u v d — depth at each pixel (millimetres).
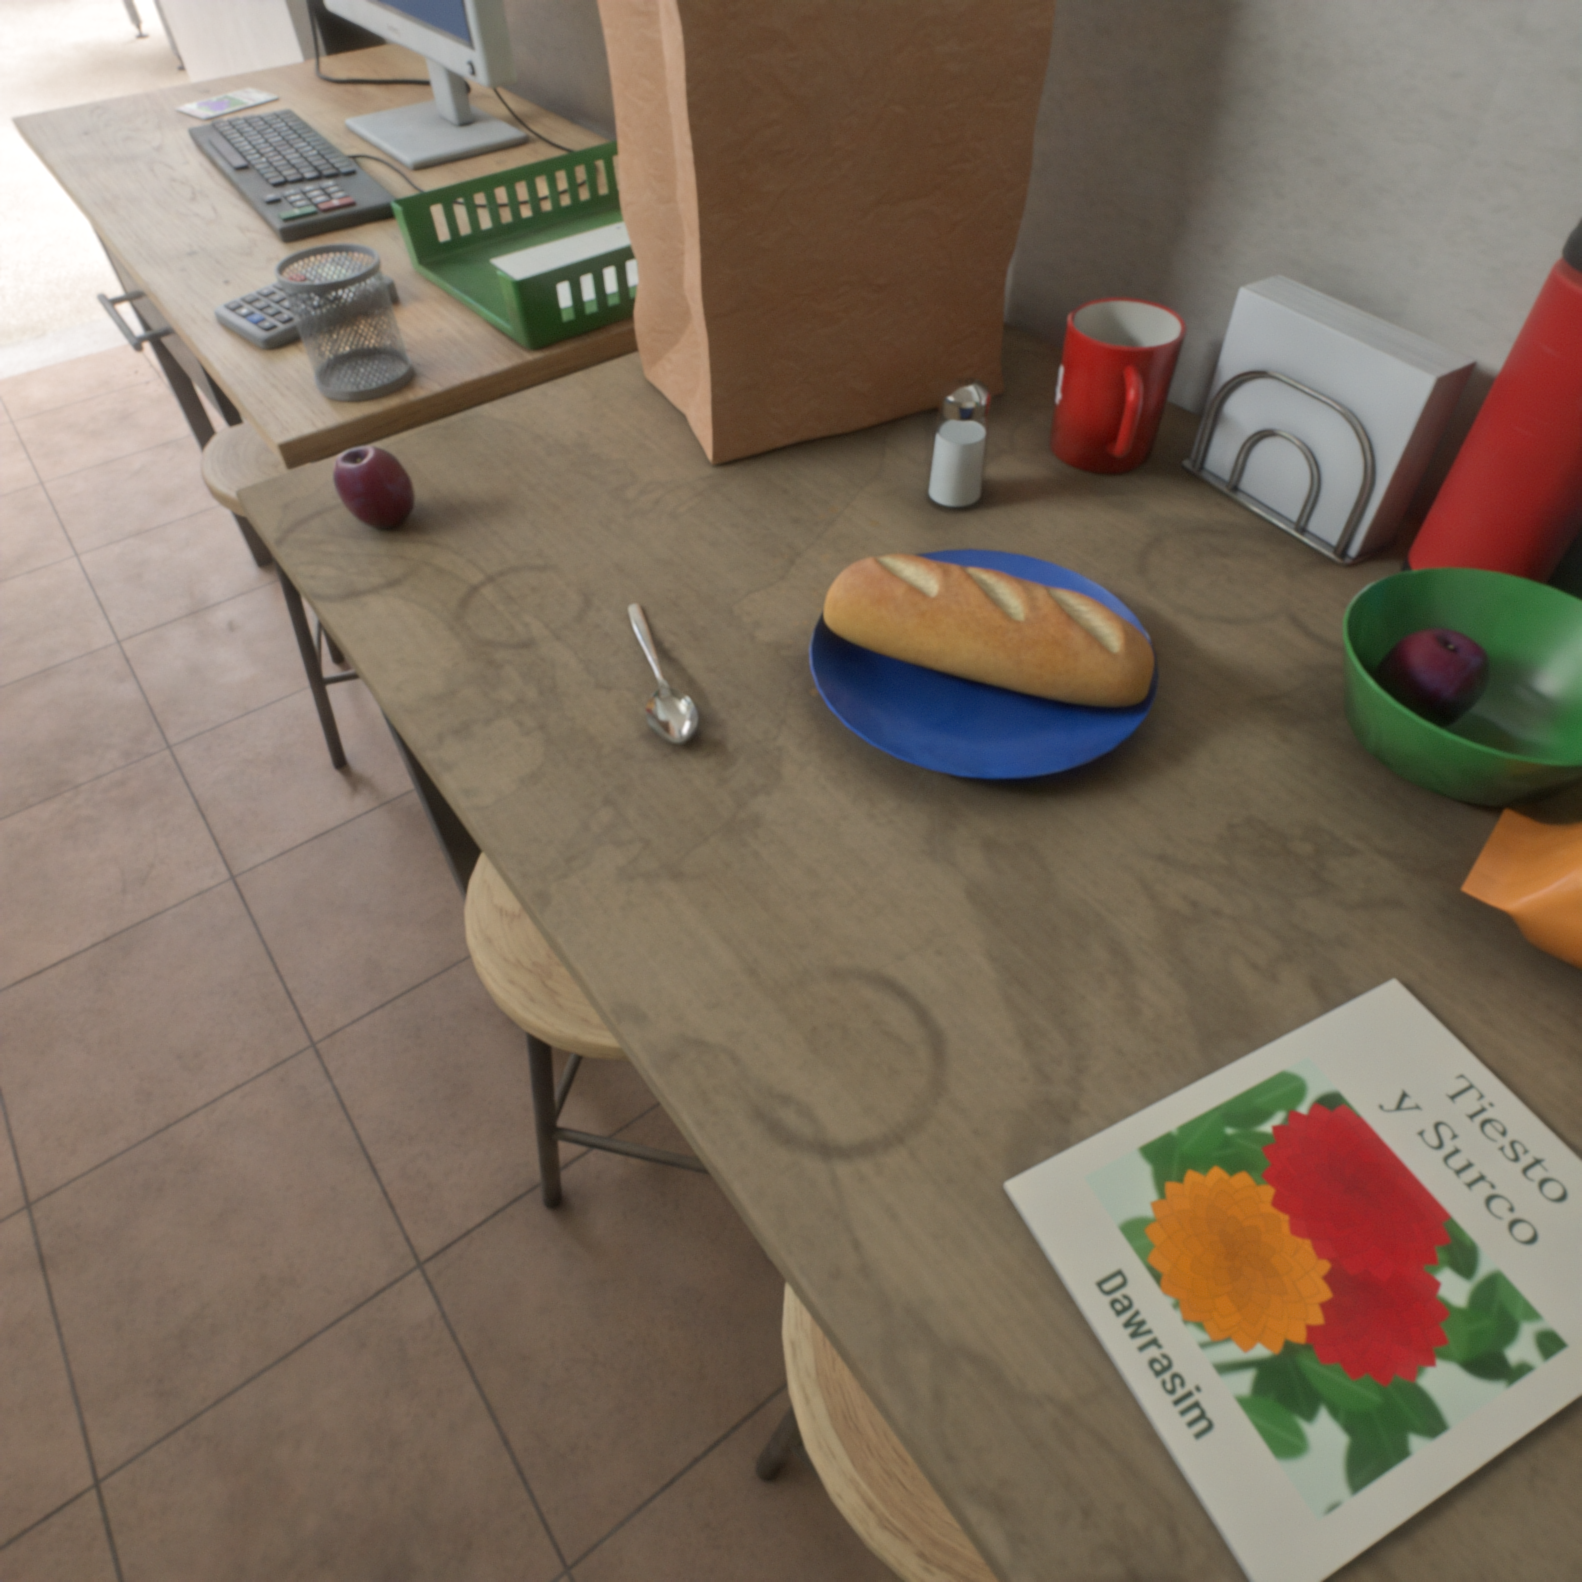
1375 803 548
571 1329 1078
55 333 2693
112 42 4696
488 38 1110
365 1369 1058
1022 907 509
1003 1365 376
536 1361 1059
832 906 512
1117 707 580
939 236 729
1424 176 630
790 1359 641
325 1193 1179
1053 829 542
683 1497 979
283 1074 1279
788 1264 402
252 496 773
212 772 1626
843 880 523
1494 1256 392
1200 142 730
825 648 615
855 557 704
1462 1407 360
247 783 1609
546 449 808
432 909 1440
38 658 1821
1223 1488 346
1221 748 578
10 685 1775
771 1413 1023
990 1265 399
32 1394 1050
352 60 1616
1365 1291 385
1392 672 555
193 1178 1195
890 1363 377
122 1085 1274
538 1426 1021
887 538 718
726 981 485
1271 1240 398
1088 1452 357
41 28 4905
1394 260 665
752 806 557
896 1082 450
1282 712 595
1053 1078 449
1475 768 496
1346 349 631
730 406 759
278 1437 1020
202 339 974
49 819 1569
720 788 567
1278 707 598
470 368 922
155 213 1196
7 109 4039
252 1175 1195
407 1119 1236
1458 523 613
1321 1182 412
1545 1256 392
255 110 1453
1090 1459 356
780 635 652
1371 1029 456
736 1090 449
